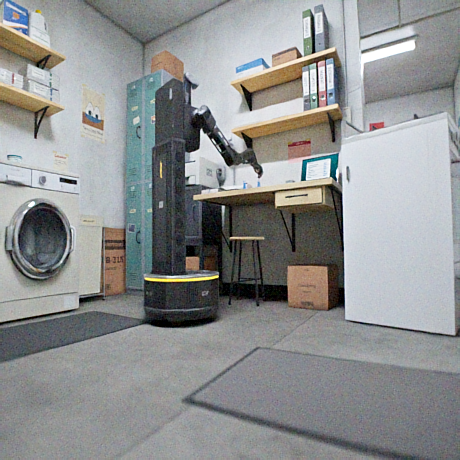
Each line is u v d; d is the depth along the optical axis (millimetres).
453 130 1678
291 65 2587
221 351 1433
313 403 918
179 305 1859
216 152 3257
